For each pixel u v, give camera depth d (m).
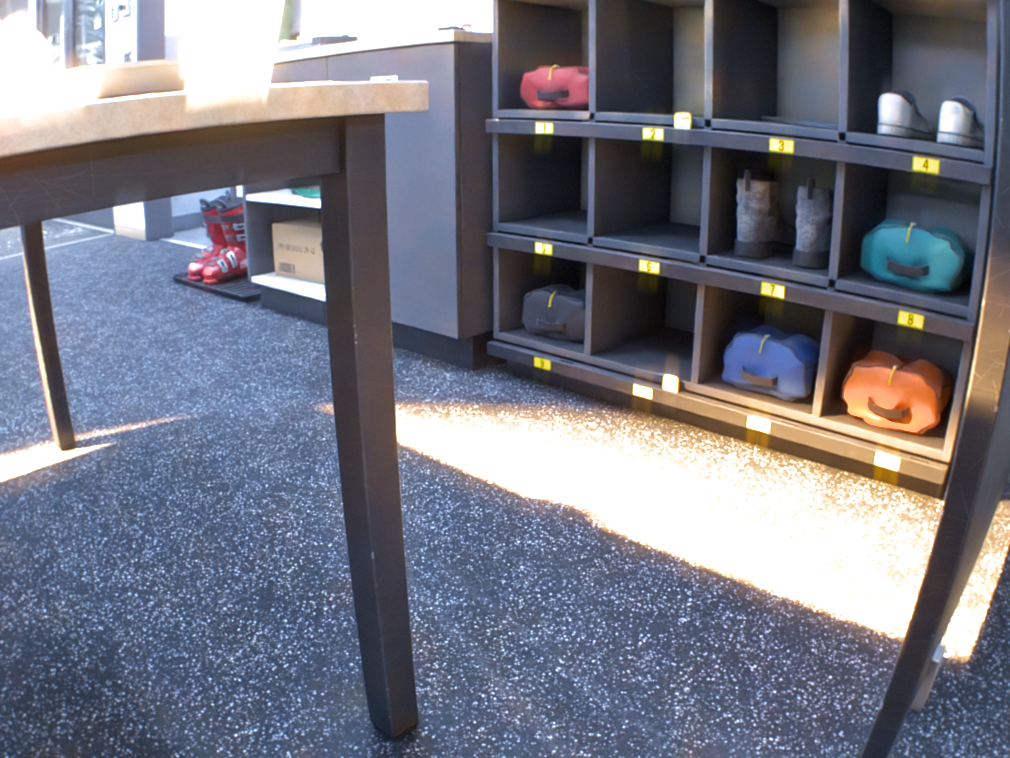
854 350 1.641
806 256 1.510
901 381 1.423
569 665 1.036
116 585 1.175
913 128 1.360
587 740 0.897
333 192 0.684
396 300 2.215
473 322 2.113
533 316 2.044
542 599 1.186
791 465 1.600
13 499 1.423
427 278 2.106
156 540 1.317
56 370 1.601
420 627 1.118
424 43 1.880
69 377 2.130
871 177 1.512
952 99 1.285
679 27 1.865
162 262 3.723
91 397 1.977
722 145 1.503
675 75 1.916
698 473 1.578
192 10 0.747
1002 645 0.980
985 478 0.730
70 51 4.885
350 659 1.044
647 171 1.920
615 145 1.796
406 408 1.915
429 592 1.203
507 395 1.994
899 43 1.500
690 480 1.550
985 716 0.847
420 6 2.474
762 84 1.676
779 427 1.581
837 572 1.216
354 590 0.839
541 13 1.926
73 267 3.736
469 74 1.888
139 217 4.413
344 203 0.677
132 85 0.538
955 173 1.198
